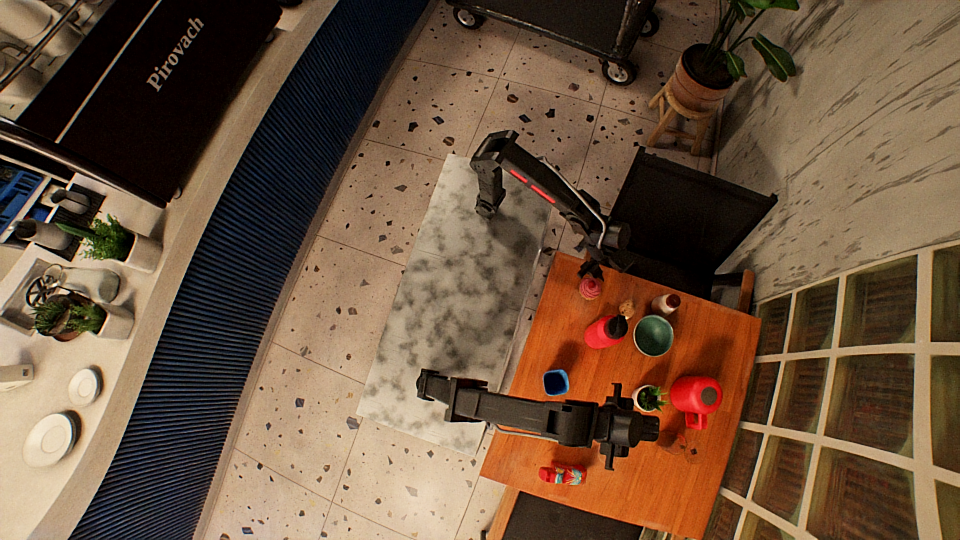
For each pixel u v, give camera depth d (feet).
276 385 6.280
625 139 6.963
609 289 3.865
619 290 3.854
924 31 2.476
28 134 2.384
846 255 2.631
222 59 3.713
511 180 4.344
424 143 7.235
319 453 5.942
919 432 1.763
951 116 2.104
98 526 3.787
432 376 3.441
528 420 2.193
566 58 7.529
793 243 3.479
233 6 3.559
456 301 4.045
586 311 3.827
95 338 3.613
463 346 3.923
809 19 3.992
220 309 5.038
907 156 2.278
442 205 4.328
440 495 5.661
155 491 4.443
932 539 1.637
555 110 7.219
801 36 4.102
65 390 3.481
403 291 4.113
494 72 7.549
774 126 4.464
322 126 6.069
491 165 2.894
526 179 2.919
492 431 5.868
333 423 6.059
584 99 7.242
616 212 4.693
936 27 2.411
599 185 6.766
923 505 1.681
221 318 5.139
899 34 2.656
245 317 5.614
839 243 2.752
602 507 3.331
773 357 3.289
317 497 5.751
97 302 3.358
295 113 5.366
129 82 2.855
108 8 2.550
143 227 3.920
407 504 5.652
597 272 3.396
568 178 6.841
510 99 7.352
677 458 3.386
